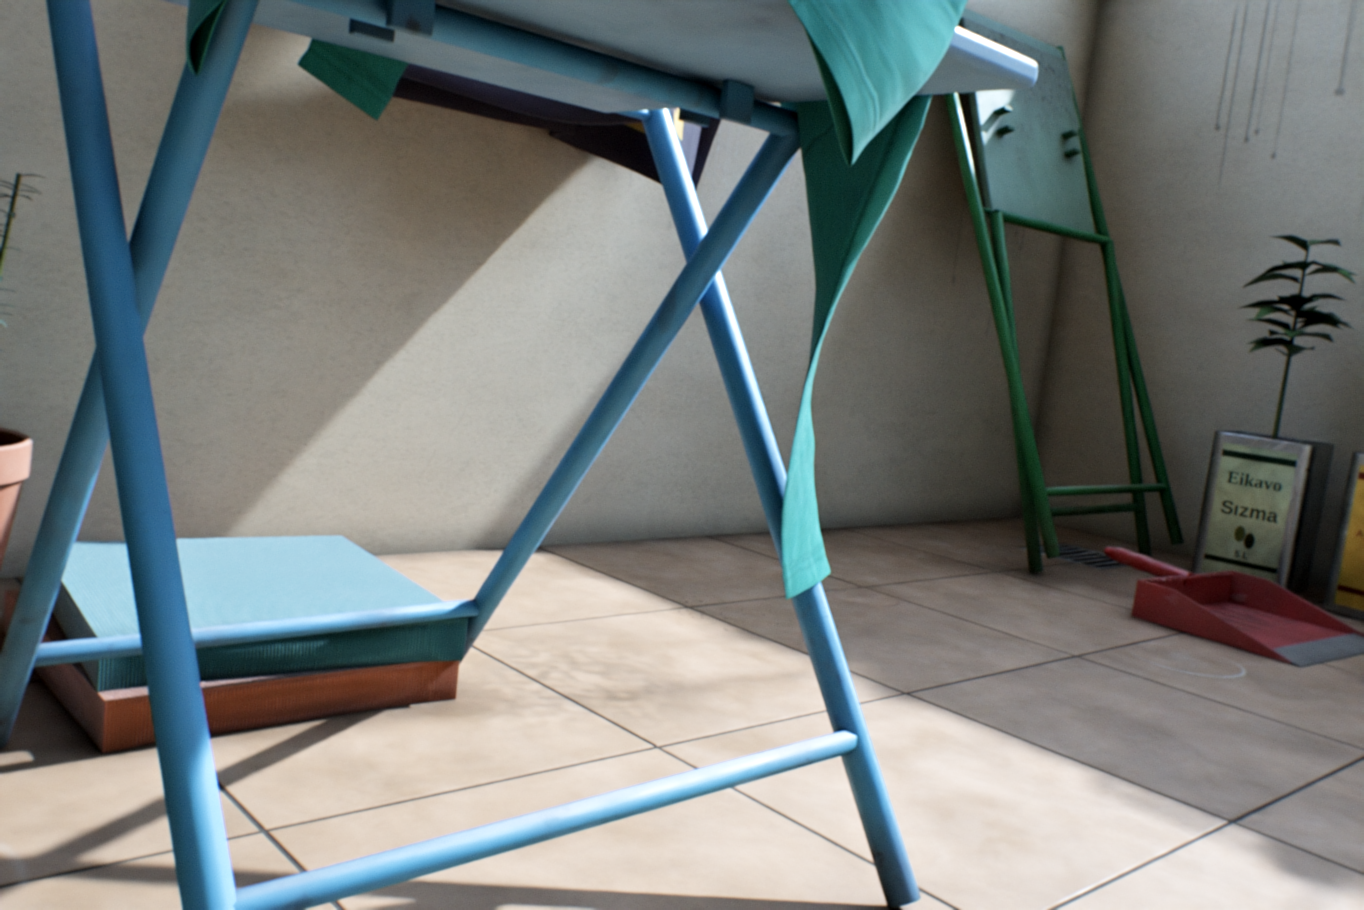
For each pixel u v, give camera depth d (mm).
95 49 536
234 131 1184
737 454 1736
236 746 791
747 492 1763
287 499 1288
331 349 1292
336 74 668
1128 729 1046
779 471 733
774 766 635
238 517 1255
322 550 1068
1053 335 2228
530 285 1448
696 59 586
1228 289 1983
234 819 689
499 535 1481
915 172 1893
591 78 582
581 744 866
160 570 460
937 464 2067
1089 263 2173
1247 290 1960
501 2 513
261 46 1187
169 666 449
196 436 1211
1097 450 2162
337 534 1335
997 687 1129
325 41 649
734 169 1636
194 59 467
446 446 1409
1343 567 1658
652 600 1309
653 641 1151
